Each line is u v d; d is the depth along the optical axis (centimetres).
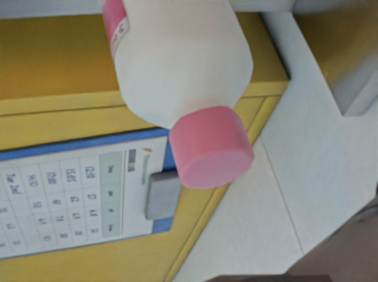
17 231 53.8
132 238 64.6
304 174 44.5
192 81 23.0
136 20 24.0
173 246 70.7
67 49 40.6
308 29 37.8
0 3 31.6
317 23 36.6
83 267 69.2
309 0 37.2
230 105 24.2
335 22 34.5
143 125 44.2
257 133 50.5
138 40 23.4
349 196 38.5
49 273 68.2
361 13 31.7
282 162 48.0
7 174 43.9
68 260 65.7
